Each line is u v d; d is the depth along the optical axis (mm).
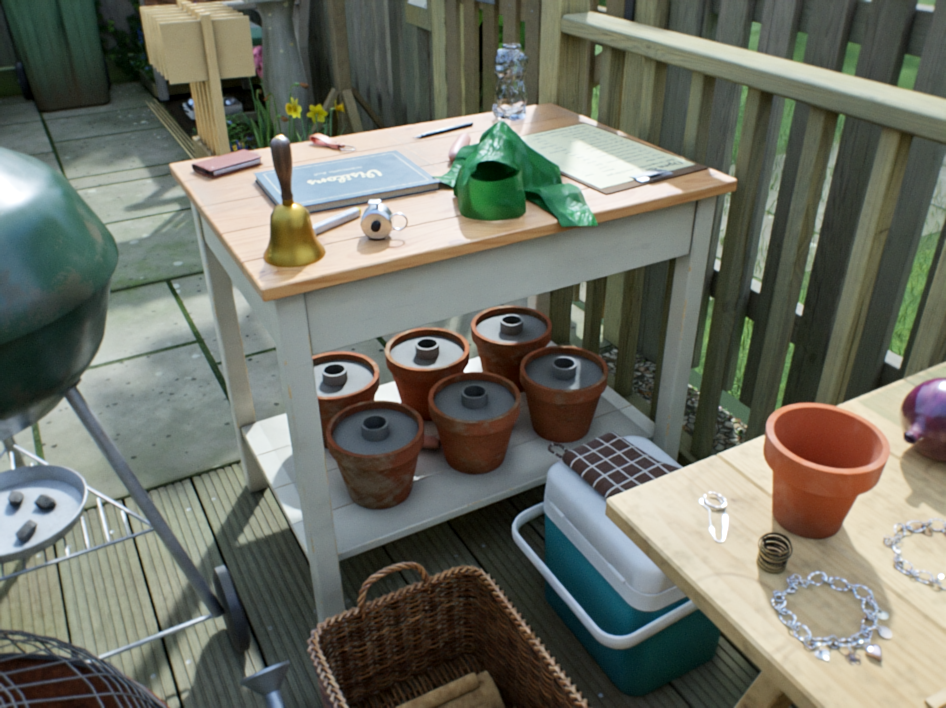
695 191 1339
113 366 2257
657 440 1666
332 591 1384
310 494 1266
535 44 2281
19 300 1004
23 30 4199
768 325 1432
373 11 3320
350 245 1161
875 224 1195
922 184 1445
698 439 1685
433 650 1397
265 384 2175
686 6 1800
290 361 1142
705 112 1453
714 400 1630
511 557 1642
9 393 1055
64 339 1086
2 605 1547
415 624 1345
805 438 687
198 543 1682
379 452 1436
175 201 3307
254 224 1228
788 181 1701
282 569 1619
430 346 1727
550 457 1623
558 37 1714
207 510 1765
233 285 2668
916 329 1530
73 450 1943
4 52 4647
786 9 1597
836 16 1506
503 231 1198
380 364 2254
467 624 1400
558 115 1708
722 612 604
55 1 4204
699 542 662
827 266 1670
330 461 1618
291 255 1100
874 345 1620
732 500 704
